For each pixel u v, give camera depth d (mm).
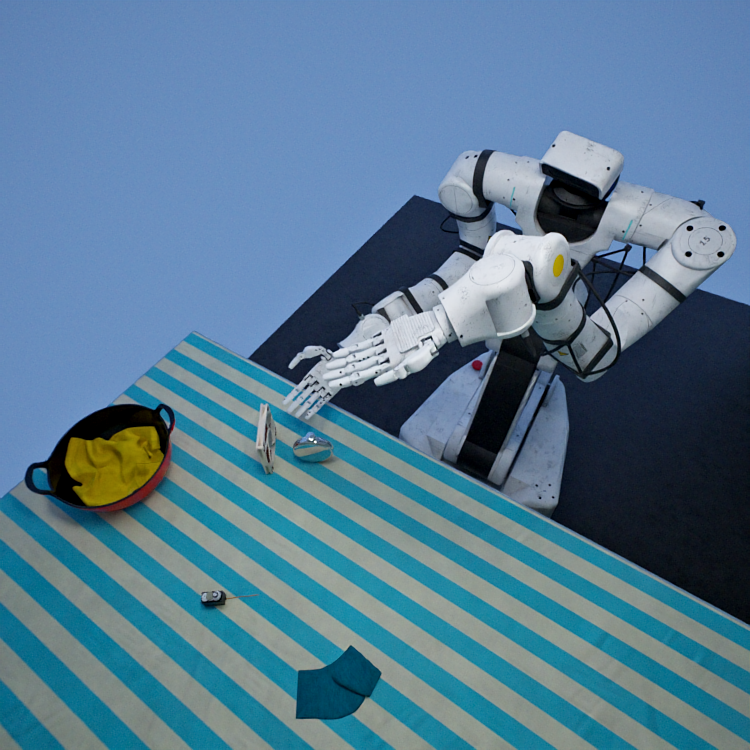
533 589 933
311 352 1072
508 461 1431
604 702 821
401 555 977
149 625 905
